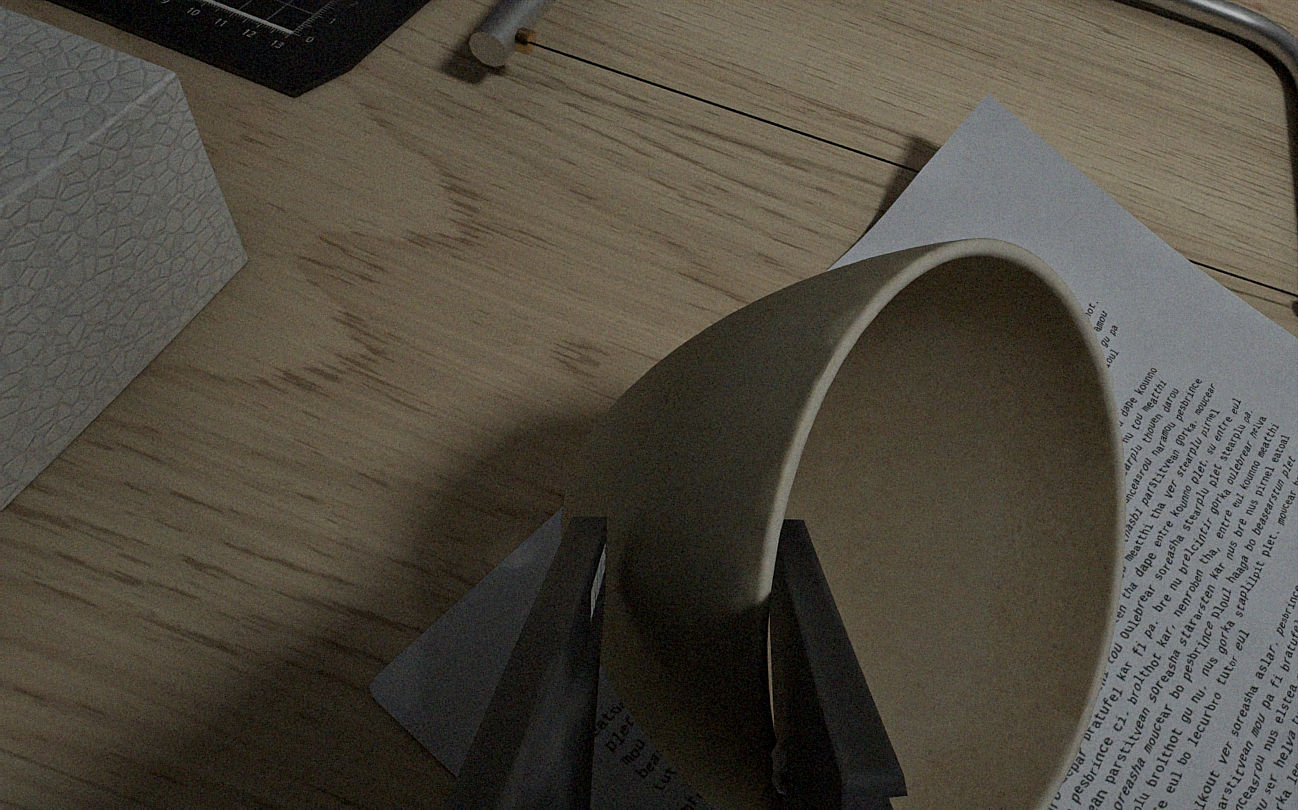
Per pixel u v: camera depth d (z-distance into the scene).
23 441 0.173
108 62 0.181
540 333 0.237
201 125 0.247
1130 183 0.336
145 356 0.198
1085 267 0.297
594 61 0.306
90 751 0.153
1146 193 0.334
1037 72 0.363
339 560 0.187
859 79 0.334
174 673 0.164
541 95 0.290
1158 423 0.270
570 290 0.248
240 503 0.188
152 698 0.161
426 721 0.172
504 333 0.234
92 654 0.162
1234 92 0.389
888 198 0.301
